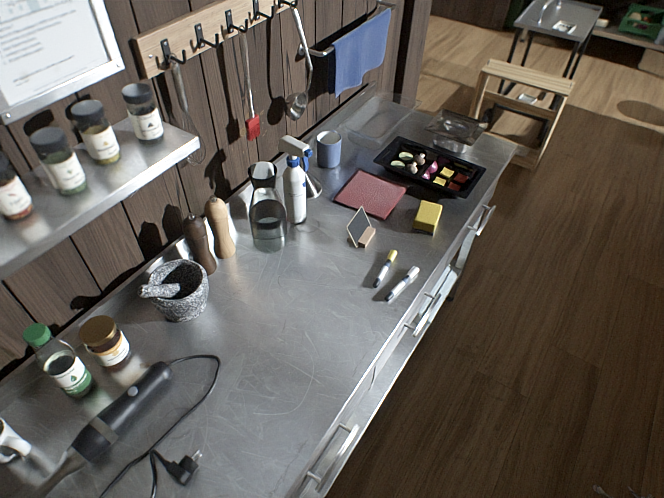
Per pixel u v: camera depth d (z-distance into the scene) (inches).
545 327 86.57
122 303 44.25
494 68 109.14
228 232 47.58
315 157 61.82
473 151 63.59
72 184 30.23
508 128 131.90
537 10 116.33
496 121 134.24
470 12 177.82
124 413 35.65
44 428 36.83
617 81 152.41
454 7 179.70
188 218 42.59
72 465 33.24
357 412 64.58
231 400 38.76
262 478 34.71
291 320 44.27
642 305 90.57
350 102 67.03
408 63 78.29
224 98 46.30
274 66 50.89
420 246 51.24
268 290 46.63
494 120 134.58
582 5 118.58
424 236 52.30
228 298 45.85
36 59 29.75
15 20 27.83
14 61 28.72
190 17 37.86
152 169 33.35
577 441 72.37
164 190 44.61
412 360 81.26
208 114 45.34
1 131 29.99
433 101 141.01
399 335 50.23
